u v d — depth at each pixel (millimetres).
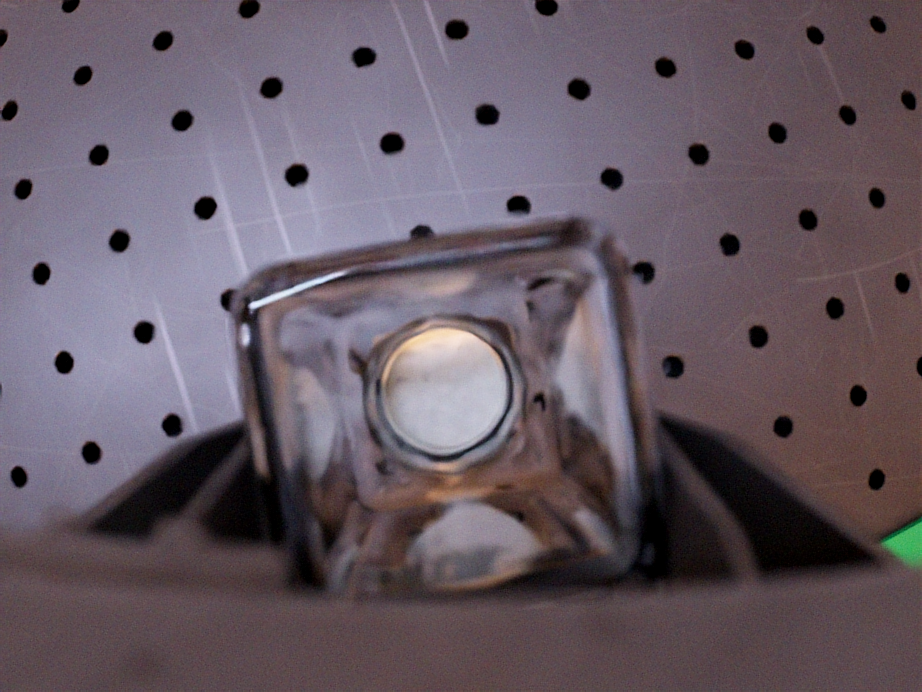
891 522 178
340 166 174
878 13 178
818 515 74
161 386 173
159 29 173
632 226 176
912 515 178
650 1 176
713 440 86
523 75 175
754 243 177
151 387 173
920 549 176
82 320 173
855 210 177
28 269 172
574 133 175
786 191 177
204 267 173
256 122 174
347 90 174
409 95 174
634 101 176
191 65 173
